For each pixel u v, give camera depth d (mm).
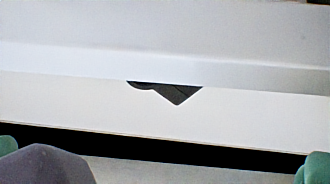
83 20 113
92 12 114
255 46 115
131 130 504
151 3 115
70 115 495
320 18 118
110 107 491
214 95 486
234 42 115
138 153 888
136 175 510
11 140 254
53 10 113
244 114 497
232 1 117
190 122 501
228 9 117
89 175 126
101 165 512
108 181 503
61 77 474
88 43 112
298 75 118
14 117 495
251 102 491
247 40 116
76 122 499
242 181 520
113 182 503
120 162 516
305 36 117
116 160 517
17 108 490
